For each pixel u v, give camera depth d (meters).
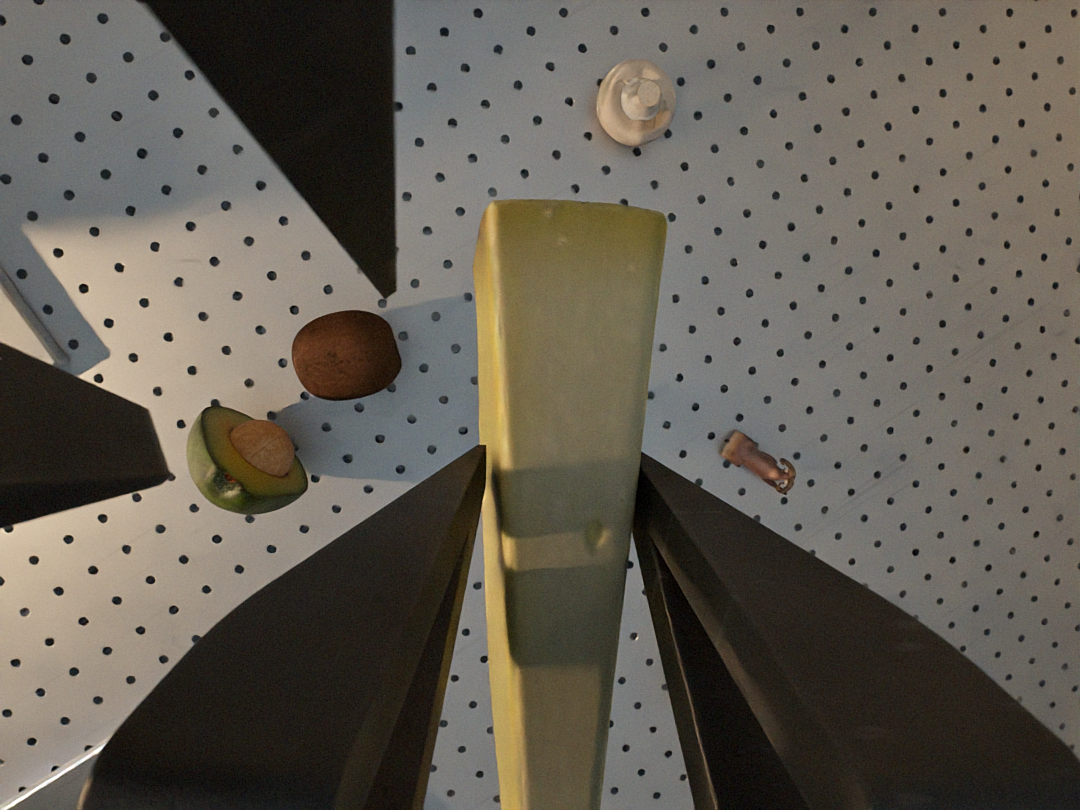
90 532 0.409
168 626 0.424
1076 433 0.517
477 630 0.457
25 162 0.379
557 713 0.103
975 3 0.460
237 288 0.406
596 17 0.420
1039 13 0.468
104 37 0.378
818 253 0.464
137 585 0.417
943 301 0.484
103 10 0.376
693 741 0.089
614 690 0.479
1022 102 0.475
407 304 0.423
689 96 0.436
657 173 0.438
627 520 0.106
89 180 0.385
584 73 0.423
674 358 0.456
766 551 0.083
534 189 0.427
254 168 0.399
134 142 0.387
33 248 0.385
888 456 0.492
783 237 0.458
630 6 0.423
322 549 0.080
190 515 0.418
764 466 0.458
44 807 0.412
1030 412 0.507
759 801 0.082
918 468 0.497
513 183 0.424
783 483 0.448
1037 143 0.481
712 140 0.442
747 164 0.448
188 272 0.400
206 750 0.050
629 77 0.401
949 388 0.493
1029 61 0.472
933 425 0.495
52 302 0.390
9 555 0.403
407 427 0.433
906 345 0.483
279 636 0.064
